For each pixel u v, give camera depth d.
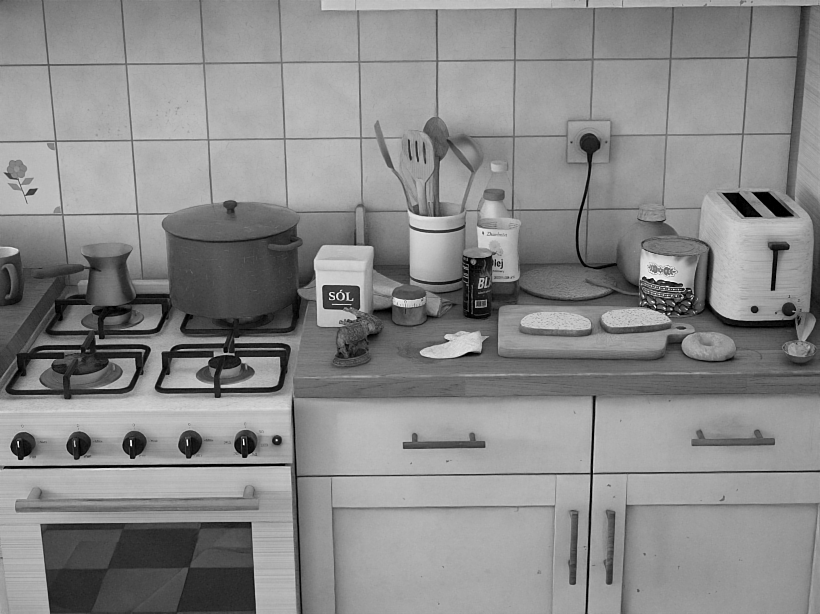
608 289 2.670
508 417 2.349
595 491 2.394
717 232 2.514
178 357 2.437
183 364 2.493
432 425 2.353
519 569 2.453
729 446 2.367
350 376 2.305
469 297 2.537
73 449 2.293
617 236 2.844
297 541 2.430
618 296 2.662
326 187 2.809
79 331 2.610
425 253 2.665
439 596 2.471
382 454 2.371
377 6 2.380
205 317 2.722
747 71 2.735
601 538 2.424
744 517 2.420
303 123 2.766
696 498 2.399
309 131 2.771
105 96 2.748
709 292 2.569
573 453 2.371
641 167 2.797
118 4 2.689
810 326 2.421
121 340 2.609
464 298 2.548
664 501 2.401
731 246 2.460
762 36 2.711
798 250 2.447
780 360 2.349
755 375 2.305
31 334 2.613
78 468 2.339
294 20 2.699
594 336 2.413
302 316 2.722
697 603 2.476
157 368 2.477
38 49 2.717
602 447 2.367
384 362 2.358
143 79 2.737
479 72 2.733
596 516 2.410
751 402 2.340
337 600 2.473
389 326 2.521
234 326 2.605
